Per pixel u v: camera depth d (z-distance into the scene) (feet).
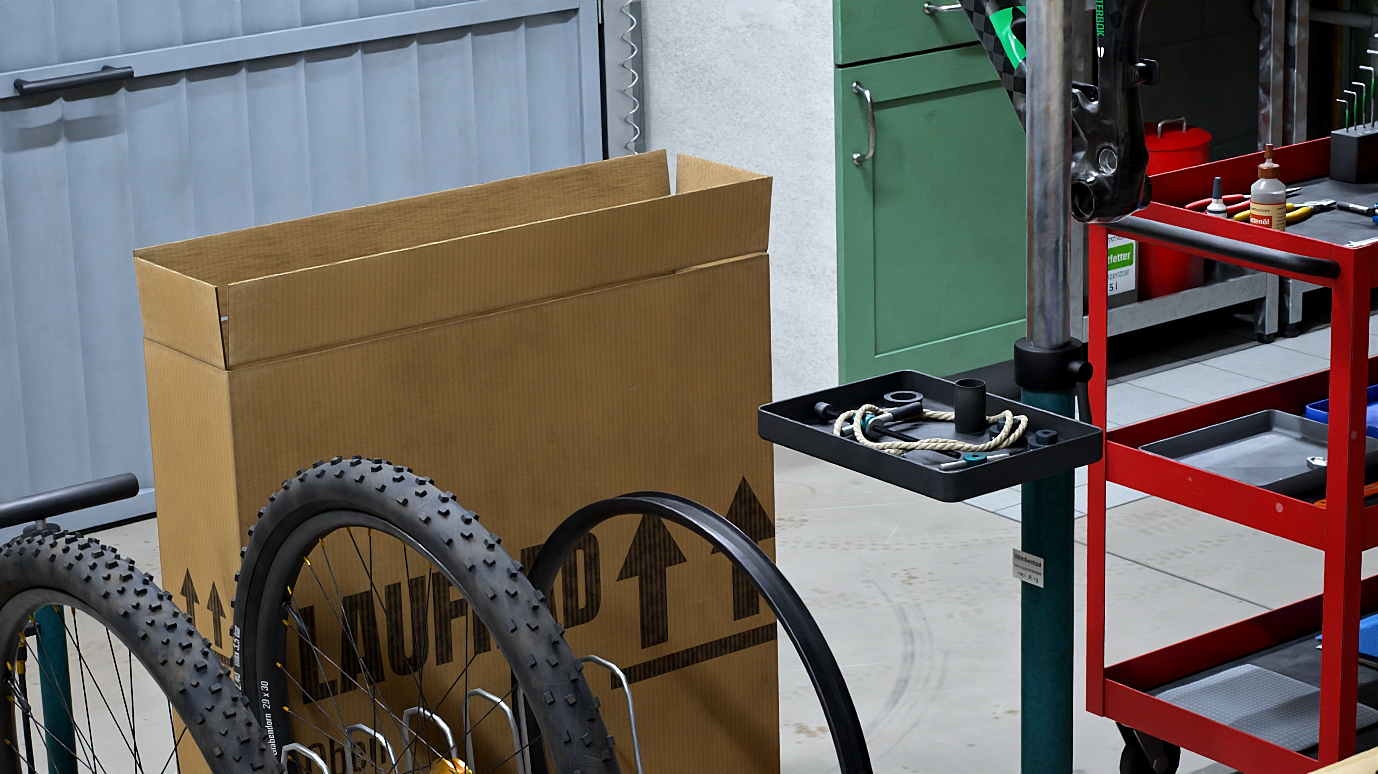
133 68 17.747
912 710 15.370
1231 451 14.074
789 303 19.300
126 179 17.922
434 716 11.955
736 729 13.848
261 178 18.474
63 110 17.595
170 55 17.870
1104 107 12.003
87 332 17.992
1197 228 13.101
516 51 19.369
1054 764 12.082
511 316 12.674
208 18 18.050
